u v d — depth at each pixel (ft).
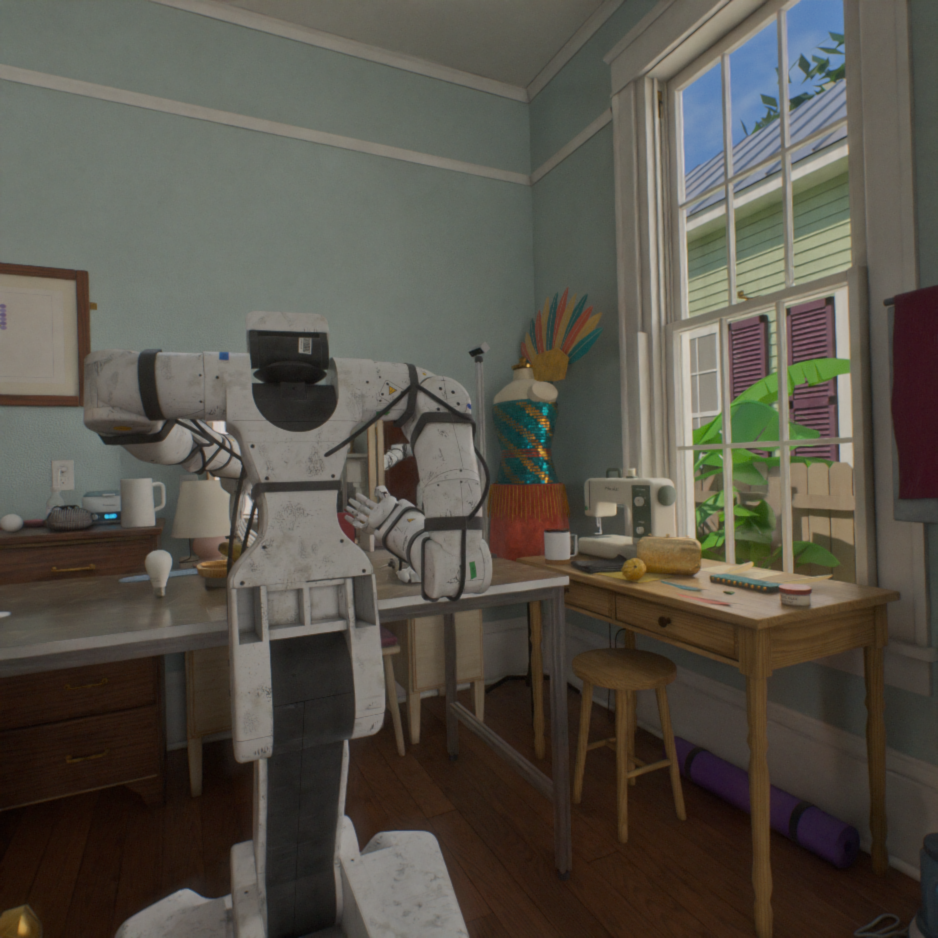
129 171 7.798
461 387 3.240
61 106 7.488
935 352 4.441
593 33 8.756
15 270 7.192
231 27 8.364
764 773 4.439
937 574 4.952
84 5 7.611
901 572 5.154
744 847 5.520
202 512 6.701
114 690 6.265
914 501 4.608
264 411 2.841
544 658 10.295
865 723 5.508
